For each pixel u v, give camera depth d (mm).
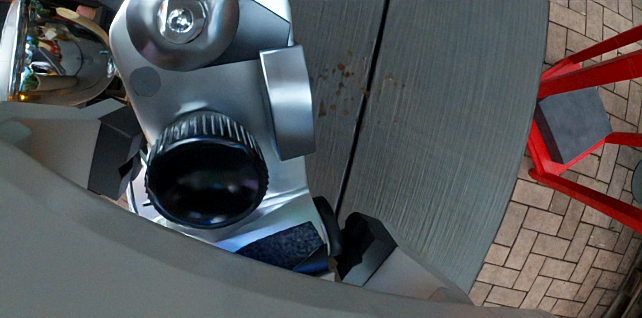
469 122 177
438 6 172
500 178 174
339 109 206
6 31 88
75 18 106
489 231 180
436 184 190
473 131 177
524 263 990
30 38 78
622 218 373
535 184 948
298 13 207
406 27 182
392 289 71
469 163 180
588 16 755
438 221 192
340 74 203
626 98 738
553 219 928
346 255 78
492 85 168
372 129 200
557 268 930
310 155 218
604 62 303
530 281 980
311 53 208
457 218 187
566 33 815
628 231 776
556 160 750
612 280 812
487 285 1054
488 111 171
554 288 937
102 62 130
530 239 972
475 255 185
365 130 202
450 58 176
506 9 156
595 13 737
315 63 208
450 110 180
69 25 100
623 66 247
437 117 184
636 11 632
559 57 845
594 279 855
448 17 171
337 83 204
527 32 153
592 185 847
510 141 168
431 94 183
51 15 88
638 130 725
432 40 178
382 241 72
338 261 83
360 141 204
